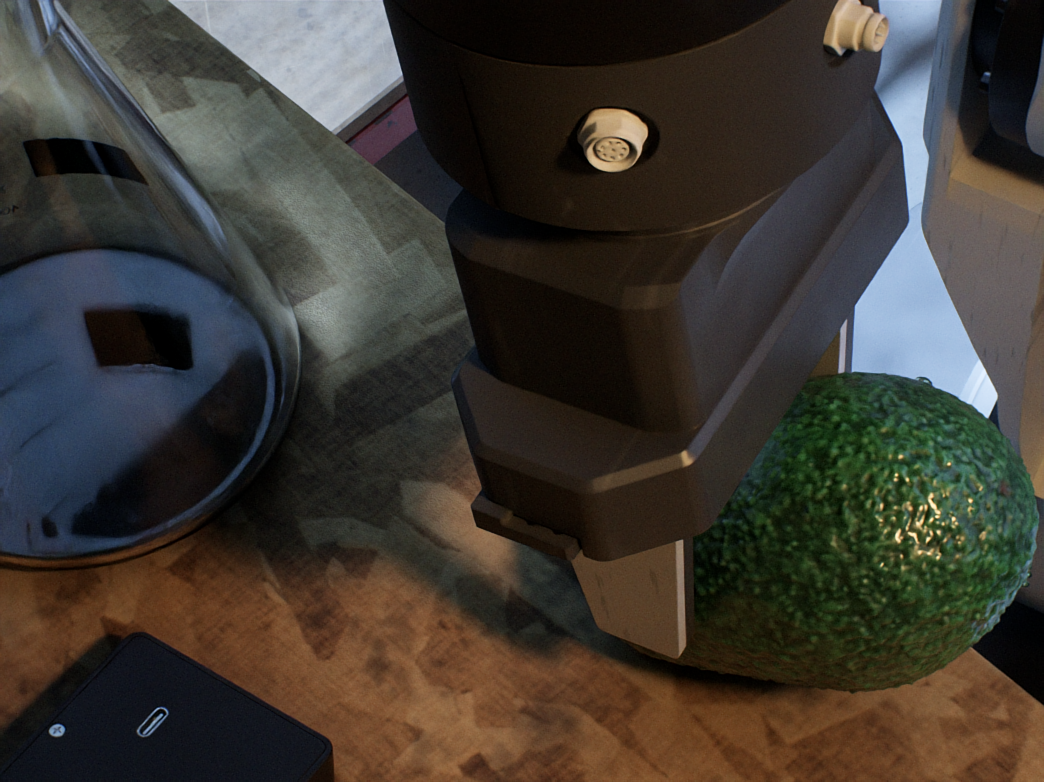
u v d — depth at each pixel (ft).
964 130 3.331
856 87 1.743
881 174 1.982
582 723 2.238
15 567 2.350
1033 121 3.155
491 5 1.615
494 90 1.672
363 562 2.331
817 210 1.919
